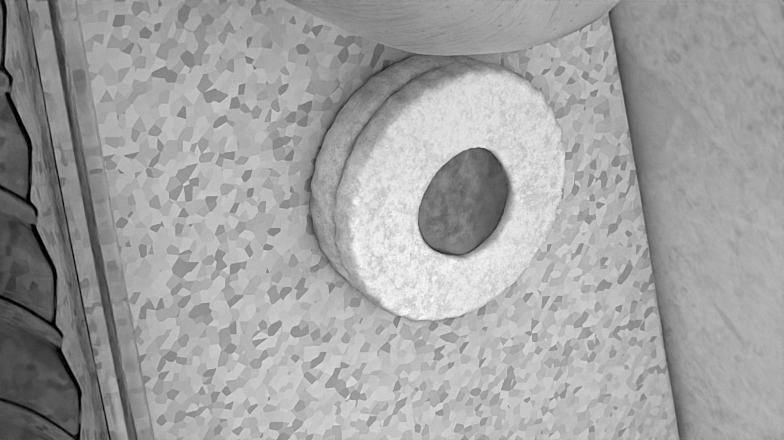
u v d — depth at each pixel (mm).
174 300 303
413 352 342
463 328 348
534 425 371
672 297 384
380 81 307
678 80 342
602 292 369
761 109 324
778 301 350
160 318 303
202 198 299
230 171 301
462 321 347
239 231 306
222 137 297
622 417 387
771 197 335
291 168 308
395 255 307
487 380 357
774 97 319
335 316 327
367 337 333
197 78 290
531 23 241
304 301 321
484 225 320
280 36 297
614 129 353
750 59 319
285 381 325
